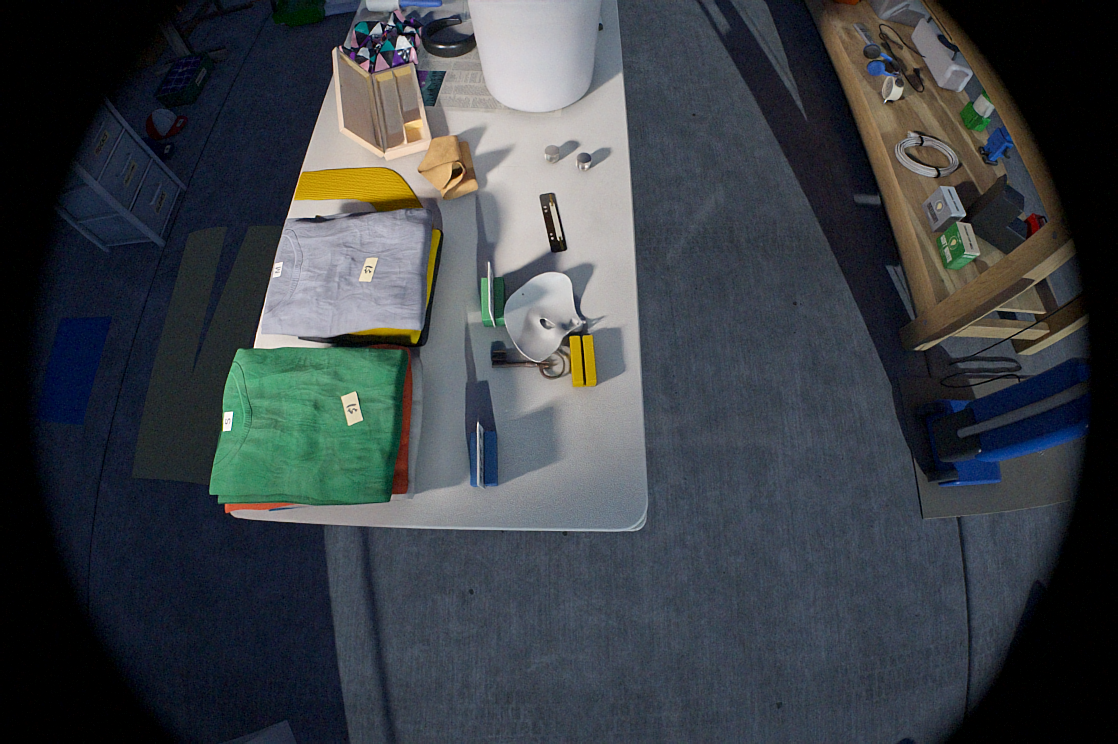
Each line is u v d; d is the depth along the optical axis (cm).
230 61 224.2
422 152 102.1
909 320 168.5
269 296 82.1
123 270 180.9
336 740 125.8
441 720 128.3
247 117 207.9
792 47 219.6
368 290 80.3
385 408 70.5
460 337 87.2
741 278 174.6
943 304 142.7
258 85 215.6
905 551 141.6
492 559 143.4
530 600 139.5
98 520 146.3
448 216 96.2
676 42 219.3
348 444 68.8
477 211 96.5
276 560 143.2
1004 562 138.5
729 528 145.5
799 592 138.7
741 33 222.6
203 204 190.8
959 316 135.7
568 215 95.9
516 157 101.1
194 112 211.6
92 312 174.5
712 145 196.2
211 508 148.5
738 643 134.4
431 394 83.7
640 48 217.6
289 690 130.3
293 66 219.2
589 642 135.4
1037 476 147.1
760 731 125.8
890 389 159.7
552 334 85.2
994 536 141.7
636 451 79.9
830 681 129.7
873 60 178.2
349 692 130.6
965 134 173.8
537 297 88.2
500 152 101.6
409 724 127.8
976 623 132.5
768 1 233.3
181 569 141.7
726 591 139.4
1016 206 135.8
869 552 141.9
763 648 133.7
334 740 125.8
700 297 172.1
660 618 137.3
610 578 141.3
